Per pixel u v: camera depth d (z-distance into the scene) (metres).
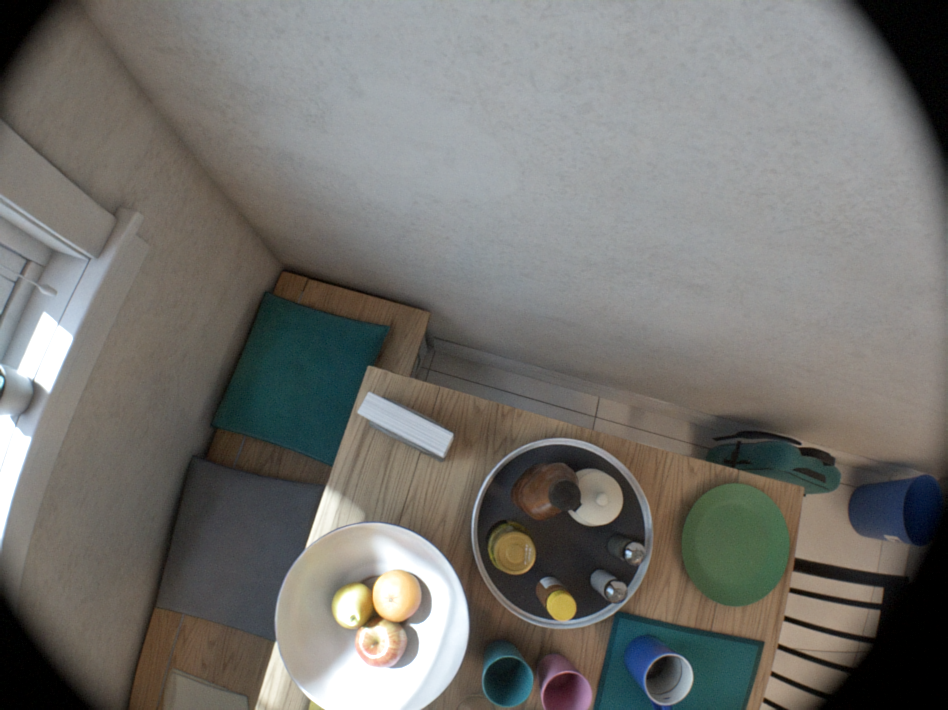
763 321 0.761
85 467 0.707
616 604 0.694
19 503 0.537
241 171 0.793
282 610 0.642
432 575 0.698
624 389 1.437
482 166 0.599
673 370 1.136
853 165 0.404
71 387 0.632
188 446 1.014
